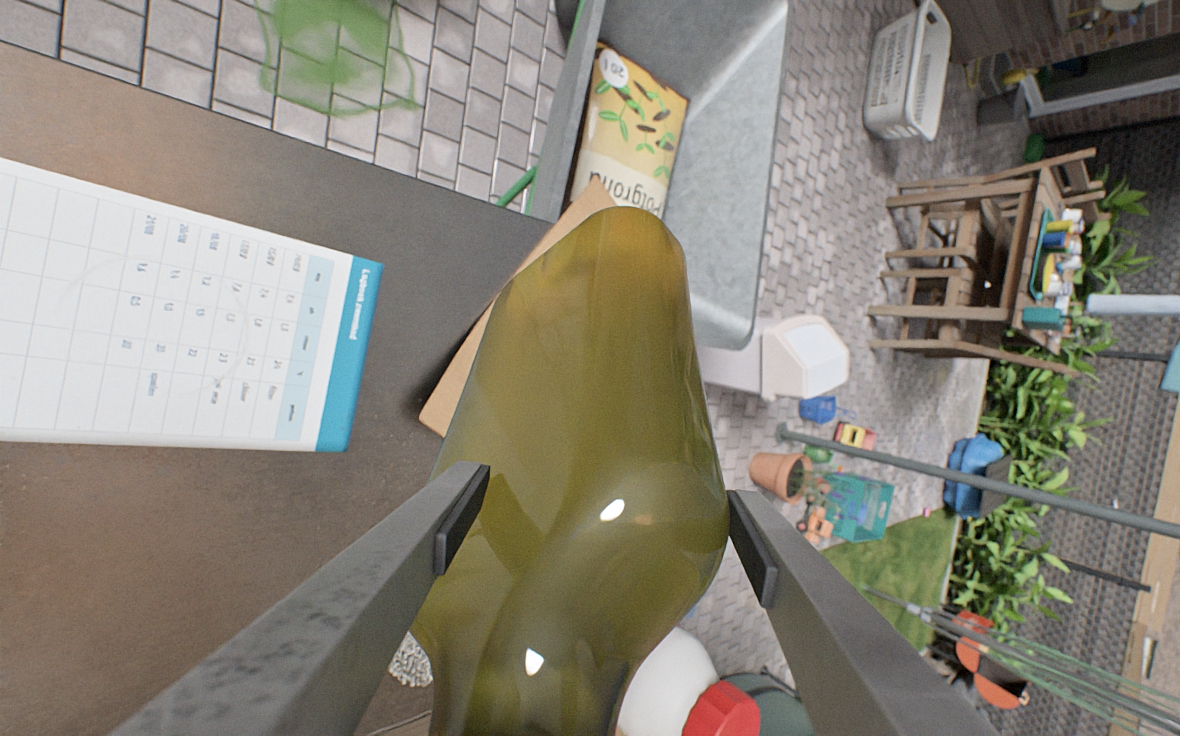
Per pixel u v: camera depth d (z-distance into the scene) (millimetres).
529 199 1087
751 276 1195
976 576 5041
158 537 315
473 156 1307
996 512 4940
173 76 918
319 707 52
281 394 347
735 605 2493
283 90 1028
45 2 809
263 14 991
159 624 321
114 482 298
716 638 2413
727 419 2224
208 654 340
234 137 312
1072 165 2525
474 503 104
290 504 361
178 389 311
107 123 276
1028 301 2546
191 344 312
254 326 332
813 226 2483
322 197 348
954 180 2841
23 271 264
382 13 1126
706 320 1231
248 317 329
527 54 1368
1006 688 4626
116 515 300
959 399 4613
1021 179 2688
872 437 3025
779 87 1143
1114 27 3497
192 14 924
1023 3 2744
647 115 1102
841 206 2644
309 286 350
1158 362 4405
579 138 1039
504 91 1342
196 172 303
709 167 1231
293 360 349
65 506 286
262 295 333
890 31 2531
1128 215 4618
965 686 4637
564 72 997
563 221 476
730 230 1213
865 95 2634
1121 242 4501
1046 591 4560
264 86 1007
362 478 391
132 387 297
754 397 2344
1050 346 3149
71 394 281
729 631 2483
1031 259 2460
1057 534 4818
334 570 68
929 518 4375
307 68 1049
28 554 279
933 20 2965
